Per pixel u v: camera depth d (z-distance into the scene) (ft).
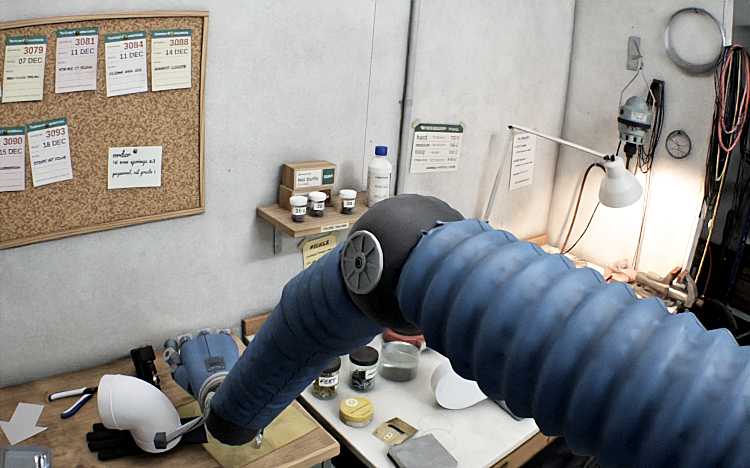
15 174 2.615
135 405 2.488
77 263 3.130
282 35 3.601
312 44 3.790
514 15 5.158
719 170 4.774
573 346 0.801
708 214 8.801
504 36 5.159
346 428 3.245
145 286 3.541
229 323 4.138
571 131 6.344
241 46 3.428
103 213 3.128
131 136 3.096
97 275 3.258
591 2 5.652
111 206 3.153
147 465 2.579
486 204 5.856
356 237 1.239
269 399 1.777
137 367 3.274
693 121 4.947
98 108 2.878
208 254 3.817
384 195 4.111
